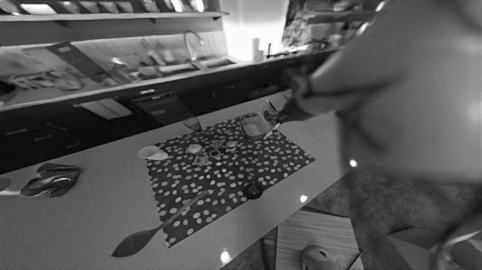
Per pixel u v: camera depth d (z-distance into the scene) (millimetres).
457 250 949
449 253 994
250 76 1738
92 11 859
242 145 654
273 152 627
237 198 479
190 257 369
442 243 111
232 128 740
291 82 215
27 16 755
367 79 92
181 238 397
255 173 550
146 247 382
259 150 634
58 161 576
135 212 444
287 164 582
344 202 1291
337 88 126
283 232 504
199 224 422
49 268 350
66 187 470
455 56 66
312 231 508
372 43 87
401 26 73
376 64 87
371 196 1337
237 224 424
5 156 1116
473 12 57
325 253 440
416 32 70
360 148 102
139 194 485
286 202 473
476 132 62
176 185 509
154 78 1162
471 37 62
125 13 918
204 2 1204
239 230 413
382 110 85
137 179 525
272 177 538
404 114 76
